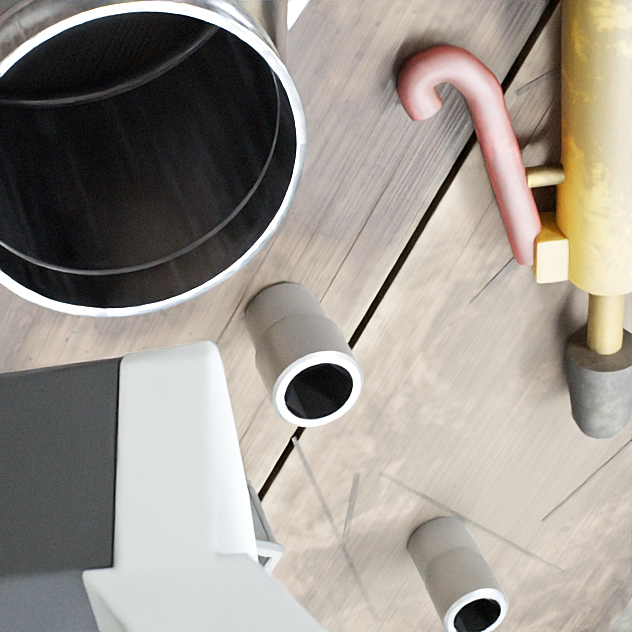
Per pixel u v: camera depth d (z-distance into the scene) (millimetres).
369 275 512
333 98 472
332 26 459
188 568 77
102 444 84
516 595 619
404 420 551
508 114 480
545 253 501
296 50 460
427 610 609
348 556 579
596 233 492
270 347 483
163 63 436
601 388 532
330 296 513
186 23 445
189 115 412
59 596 79
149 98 427
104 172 405
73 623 80
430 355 538
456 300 528
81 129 421
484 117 474
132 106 426
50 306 355
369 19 461
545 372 557
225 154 391
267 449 541
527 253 504
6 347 488
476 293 529
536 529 601
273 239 494
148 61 448
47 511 81
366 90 474
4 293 477
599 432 546
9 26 326
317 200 491
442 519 580
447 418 556
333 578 584
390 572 591
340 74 468
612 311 521
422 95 468
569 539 610
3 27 327
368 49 466
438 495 576
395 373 538
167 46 447
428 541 575
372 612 600
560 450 581
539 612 629
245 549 92
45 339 490
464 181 502
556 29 481
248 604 75
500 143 480
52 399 87
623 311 526
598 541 615
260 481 548
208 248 371
